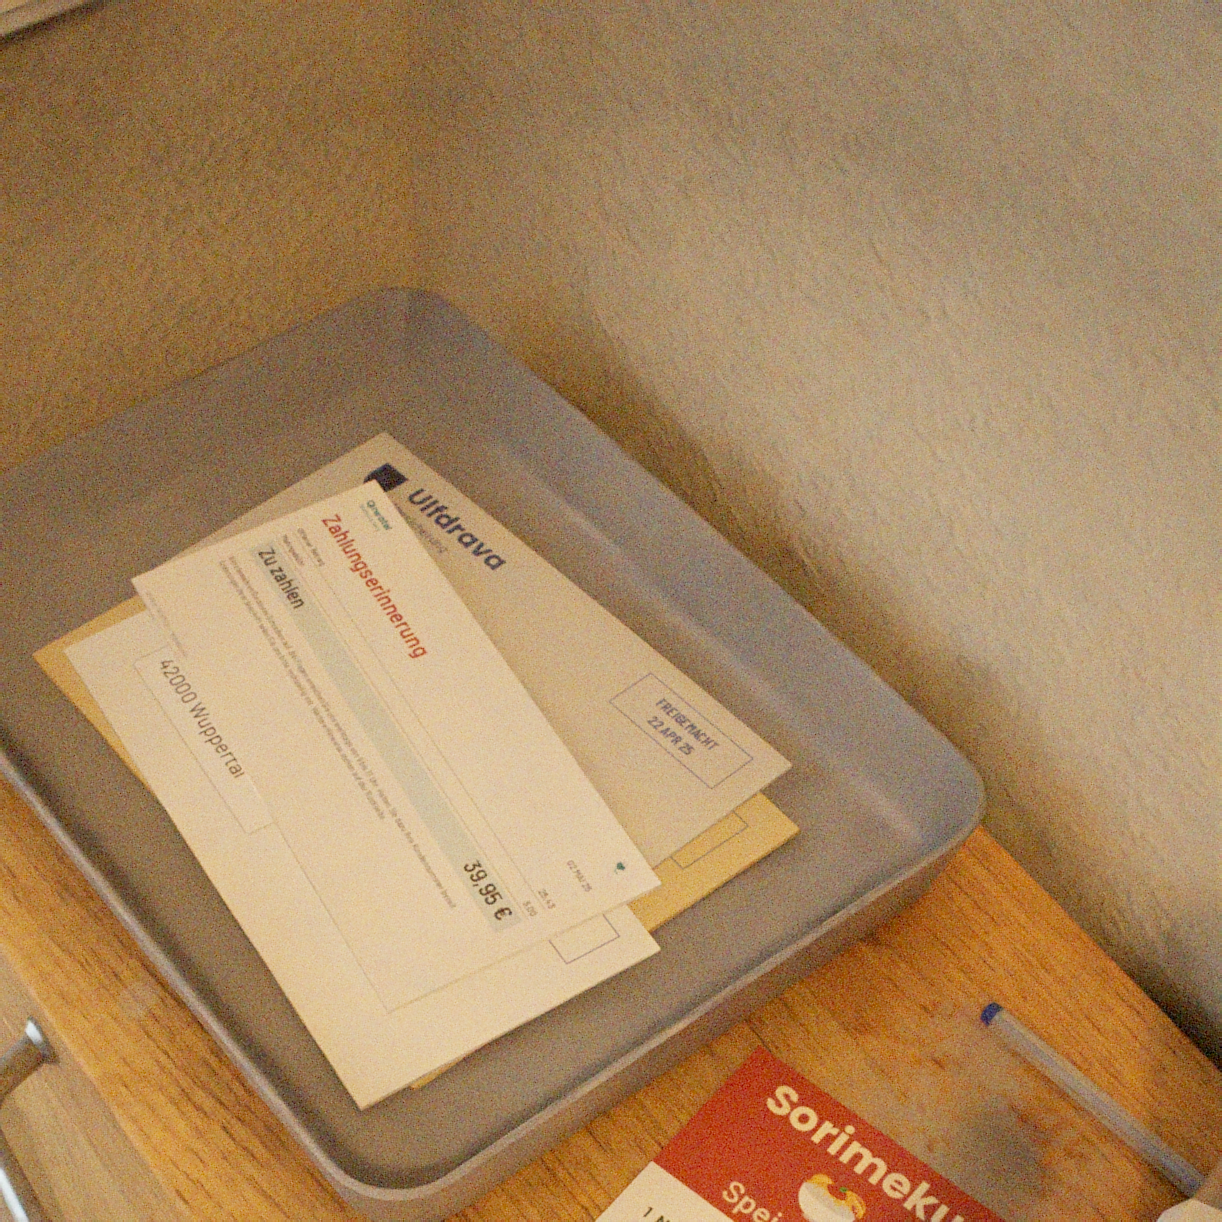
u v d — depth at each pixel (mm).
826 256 626
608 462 725
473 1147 632
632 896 663
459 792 682
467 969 651
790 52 581
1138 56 472
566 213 739
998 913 680
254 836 677
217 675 706
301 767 688
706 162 649
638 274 722
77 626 730
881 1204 626
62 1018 655
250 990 657
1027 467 604
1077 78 493
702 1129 638
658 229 695
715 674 723
